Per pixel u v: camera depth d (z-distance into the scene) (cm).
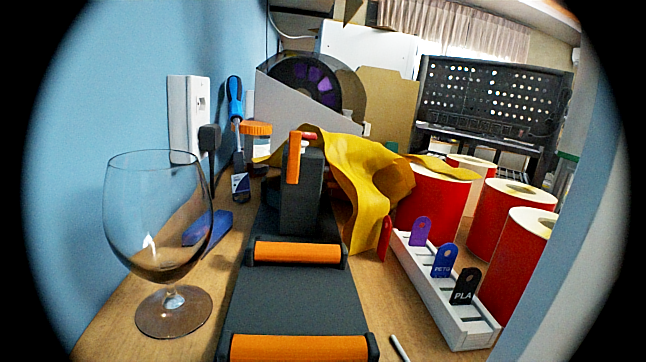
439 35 325.7
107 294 22.4
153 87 28.6
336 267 30.0
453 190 35.8
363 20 320.2
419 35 322.7
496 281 25.7
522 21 326.7
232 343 16.7
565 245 6.9
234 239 34.8
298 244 29.0
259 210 41.5
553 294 7.1
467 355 21.4
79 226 18.7
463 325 21.4
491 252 35.5
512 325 8.5
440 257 27.5
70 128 16.9
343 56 99.3
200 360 18.5
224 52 56.1
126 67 22.9
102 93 20.1
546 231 22.4
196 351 19.2
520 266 23.1
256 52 99.1
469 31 332.2
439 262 27.7
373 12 318.0
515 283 23.5
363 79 77.0
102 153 21.1
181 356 18.5
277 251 28.0
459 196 36.3
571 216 6.8
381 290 28.7
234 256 31.3
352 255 34.5
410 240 33.9
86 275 19.5
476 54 339.1
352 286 27.3
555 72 93.9
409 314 25.7
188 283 26.0
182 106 32.8
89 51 17.5
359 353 17.5
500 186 35.7
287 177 30.9
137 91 25.5
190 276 27.0
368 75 76.8
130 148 25.4
